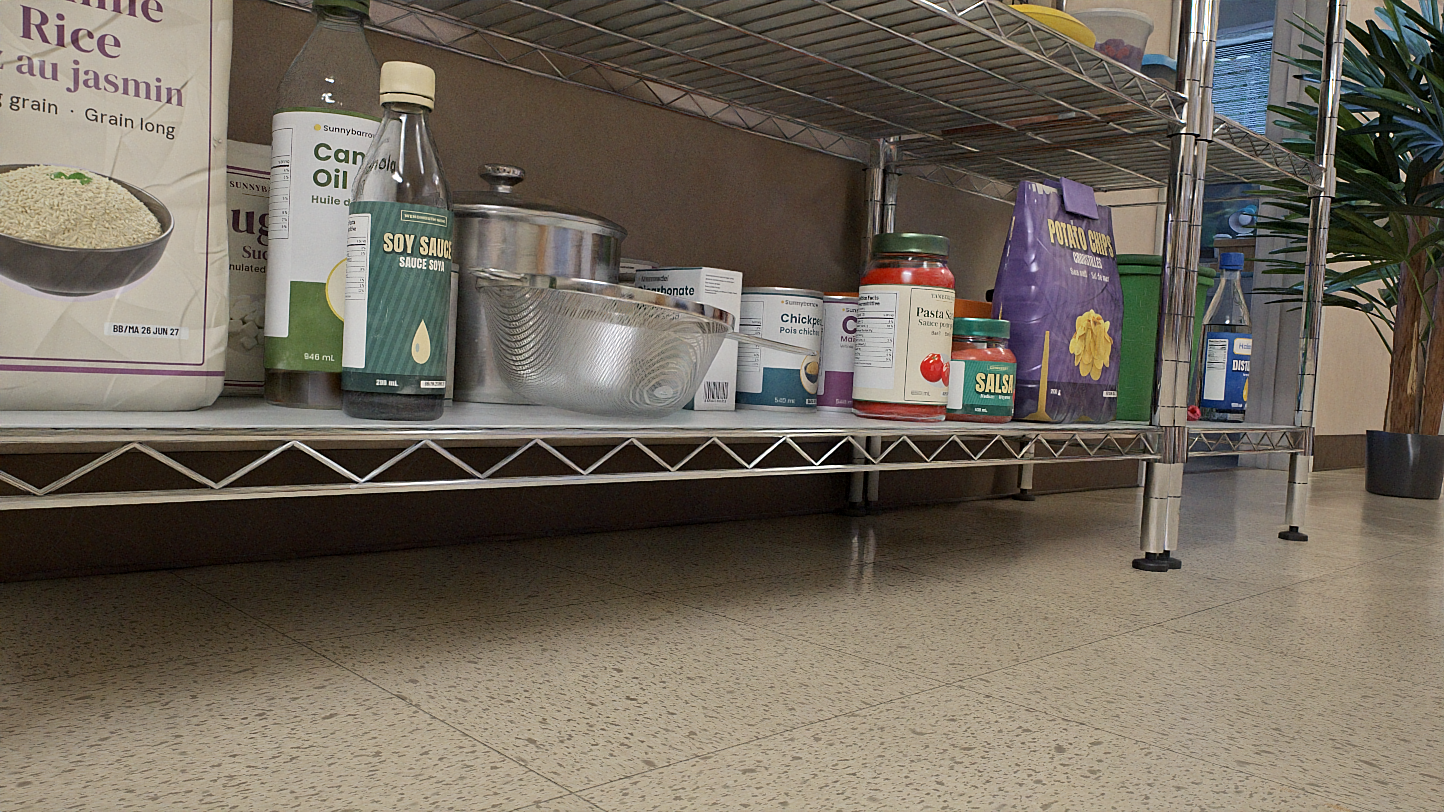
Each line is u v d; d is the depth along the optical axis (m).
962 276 1.714
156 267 0.547
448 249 0.602
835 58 1.099
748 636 0.802
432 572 0.964
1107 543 1.381
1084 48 1.005
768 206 1.397
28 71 0.501
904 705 0.658
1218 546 1.411
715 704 0.638
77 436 0.451
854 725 0.615
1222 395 1.487
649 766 0.535
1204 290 1.398
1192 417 1.466
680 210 1.293
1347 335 3.066
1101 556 1.273
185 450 0.924
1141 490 2.117
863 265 1.487
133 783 0.480
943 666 0.751
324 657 0.687
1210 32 1.191
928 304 0.937
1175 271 1.179
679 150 1.285
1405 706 0.718
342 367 0.597
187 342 0.561
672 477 0.686
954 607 0.945
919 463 0.872
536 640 0.757
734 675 0.700
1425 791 0.563
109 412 0.533
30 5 0.503
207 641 0.708
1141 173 1.581
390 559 1.012
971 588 1.034
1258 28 5.644
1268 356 2.919
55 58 0.510
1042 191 1.088
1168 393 1.185
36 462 0.844
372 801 0.476
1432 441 2.263
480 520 1.127
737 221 1.360
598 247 0.876
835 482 1.526
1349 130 2.267
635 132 1.237
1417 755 0.620
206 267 0.567
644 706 0.627
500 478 0.598
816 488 1.498
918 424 0.906
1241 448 2.984
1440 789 0.567
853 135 1.504
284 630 0.745
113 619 0.748
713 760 0.548
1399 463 2.287
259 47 0.942
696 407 0.917
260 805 0.465
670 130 1.273
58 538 0.859
